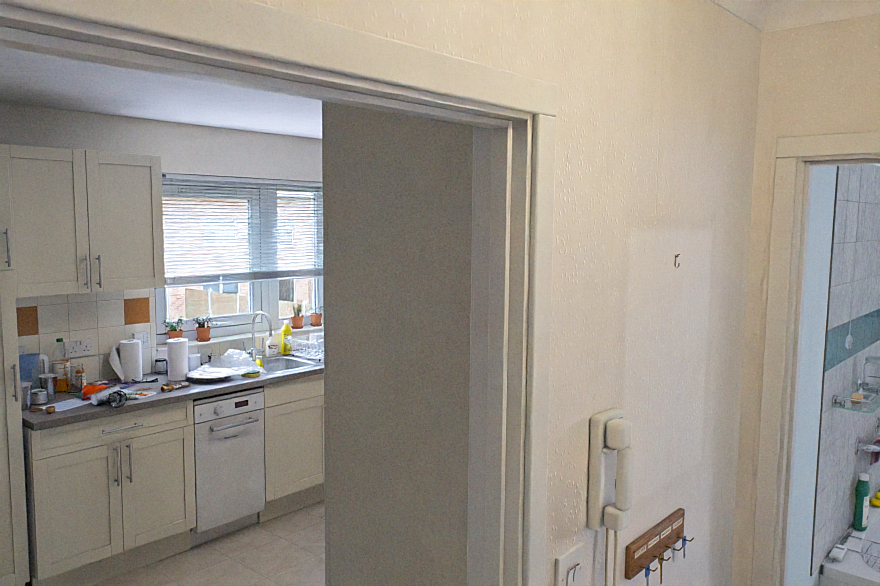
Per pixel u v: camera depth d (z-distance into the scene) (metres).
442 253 1.435
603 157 1.276
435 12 0.922
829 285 2.542
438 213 1.435
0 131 3.609
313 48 0.763
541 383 1.152
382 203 1.537
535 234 1.110
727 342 1.823
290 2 0.755
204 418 3.932
